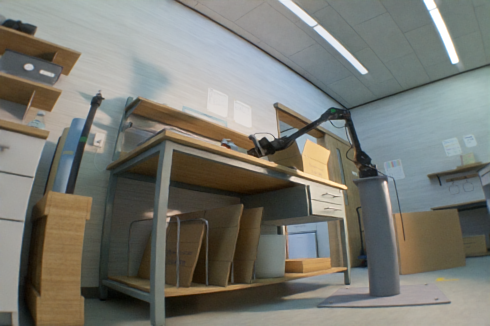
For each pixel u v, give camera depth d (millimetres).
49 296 617
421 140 3526
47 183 1074
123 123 1499
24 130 682
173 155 1188
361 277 1963
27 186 662
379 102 4145
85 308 907
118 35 1689
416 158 3520
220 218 1228
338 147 3542
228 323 838
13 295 534
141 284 968
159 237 863
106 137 1455
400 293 1115
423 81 3587
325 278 2089
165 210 913
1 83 950
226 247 1096
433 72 3341
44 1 1306
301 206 1567
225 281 990
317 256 3525
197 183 1683
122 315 868
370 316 818
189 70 2098
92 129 1406
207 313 986
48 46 1096
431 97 3539
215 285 1013
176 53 2051
